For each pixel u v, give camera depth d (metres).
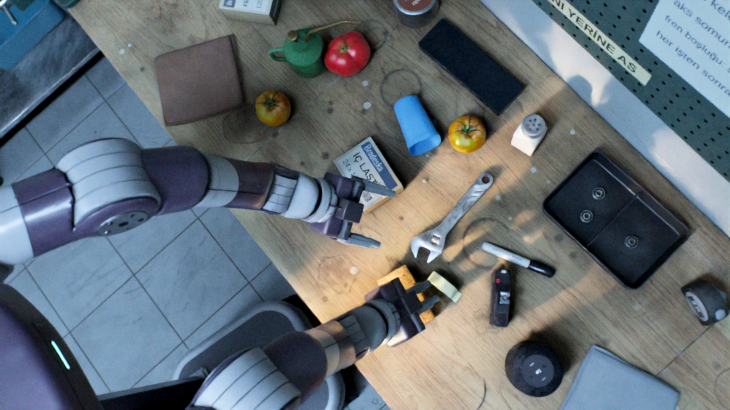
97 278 2.177
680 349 1.056
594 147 1.141
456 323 1.117
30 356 0.754
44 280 2.205
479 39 1.212
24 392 0.746
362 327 0.917
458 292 1.126
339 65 1.181
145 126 2.262
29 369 0.750
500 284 1.061
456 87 1.200
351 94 1.229
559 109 1.163
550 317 1.096
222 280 2.111
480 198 1.153
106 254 2.189
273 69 1.263
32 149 2.311
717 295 1.003
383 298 0.972
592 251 1.104
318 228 0.960
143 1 1.337
